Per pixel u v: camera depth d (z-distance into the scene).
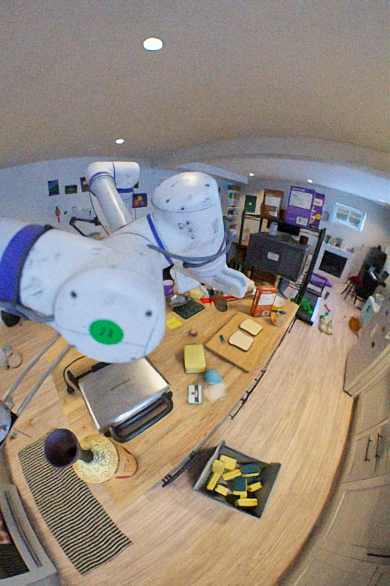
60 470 0.685
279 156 1.492
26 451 0.686
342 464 0.757
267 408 1.332
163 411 0.462
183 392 0.615
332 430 1.045
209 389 0.631
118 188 0.722
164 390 0.518
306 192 0.895
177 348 0.805
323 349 1.920
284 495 0.676
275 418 1.241
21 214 1.592
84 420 0.460
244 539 0.437
